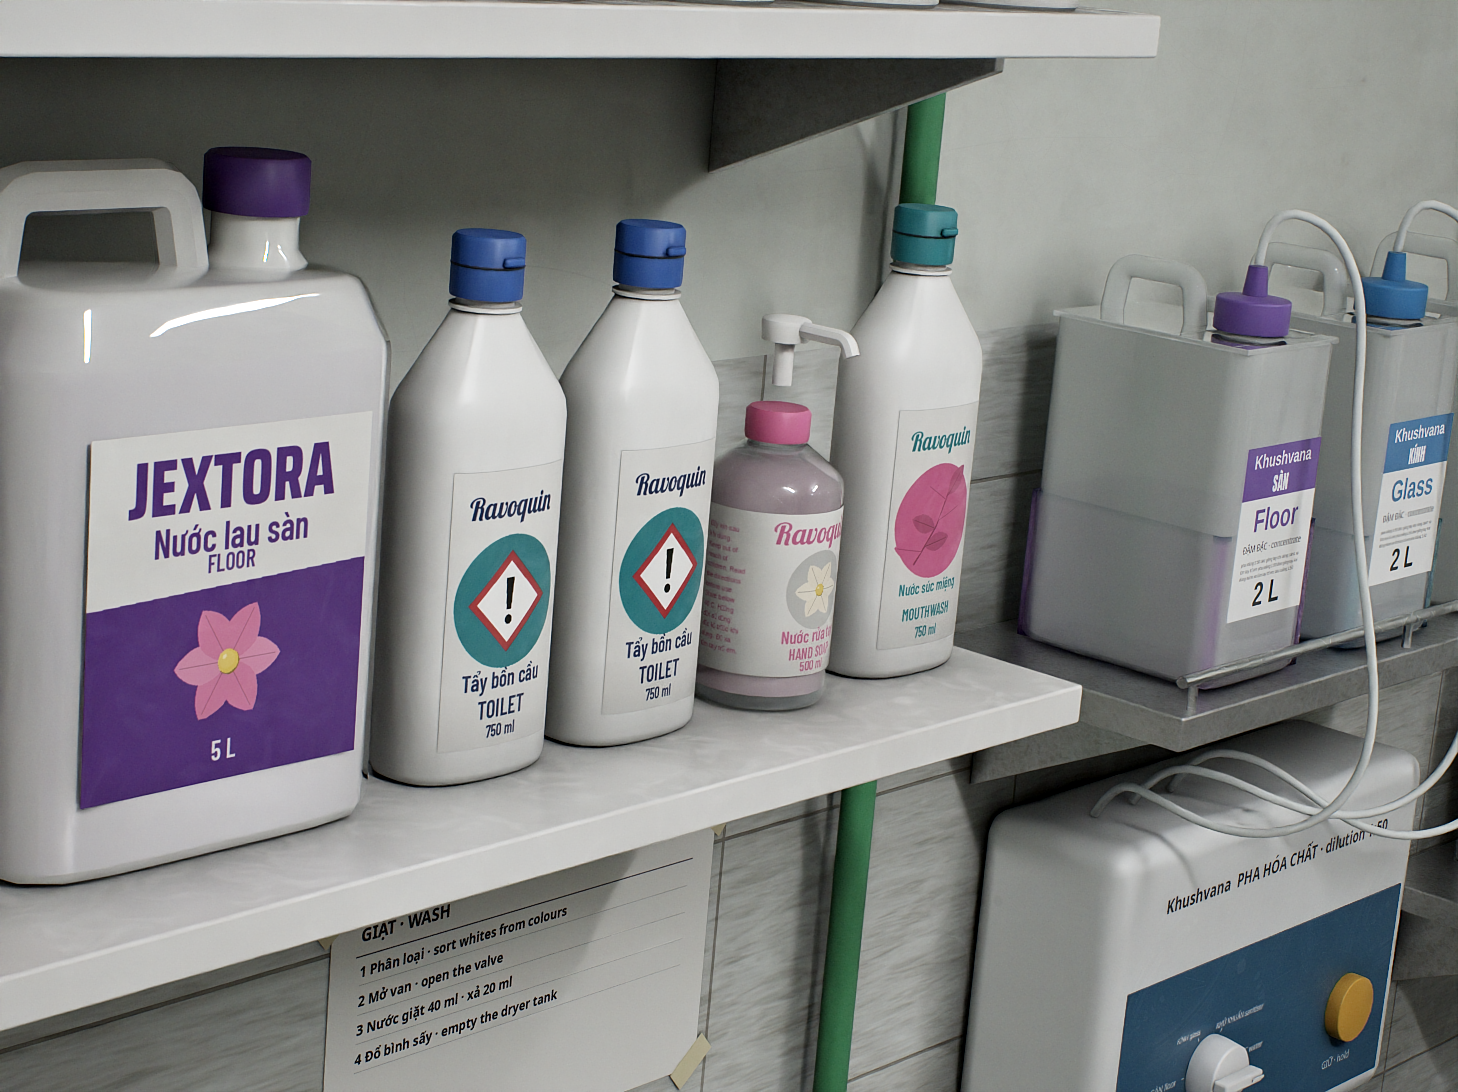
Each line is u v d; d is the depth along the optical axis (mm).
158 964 1129
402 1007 1583
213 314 1155
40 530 1123
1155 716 1754
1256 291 1791
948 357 1525
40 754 1145
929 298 1520
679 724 1431
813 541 1460
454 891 1243
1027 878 1937
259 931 1164
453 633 1302
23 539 1122
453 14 1133
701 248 1628
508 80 1491
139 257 1215
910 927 1930
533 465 1311
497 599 1312
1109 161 1904
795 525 1453
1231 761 2105
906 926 1926
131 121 1323
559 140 1527
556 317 1555
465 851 1245
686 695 1430
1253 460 1772
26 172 1139
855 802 1806
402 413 1285
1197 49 1952
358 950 1549
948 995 1982
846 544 1534
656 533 1383
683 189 1606
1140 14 1483
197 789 1196
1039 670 1819
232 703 1199
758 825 1784
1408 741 2409
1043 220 1865
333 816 1259
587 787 1340
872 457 1519
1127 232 1938
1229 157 2010
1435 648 1966
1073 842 1916
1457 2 2197
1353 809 2098
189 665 1178
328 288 1200
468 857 1245
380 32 1107
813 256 1702
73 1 1003
